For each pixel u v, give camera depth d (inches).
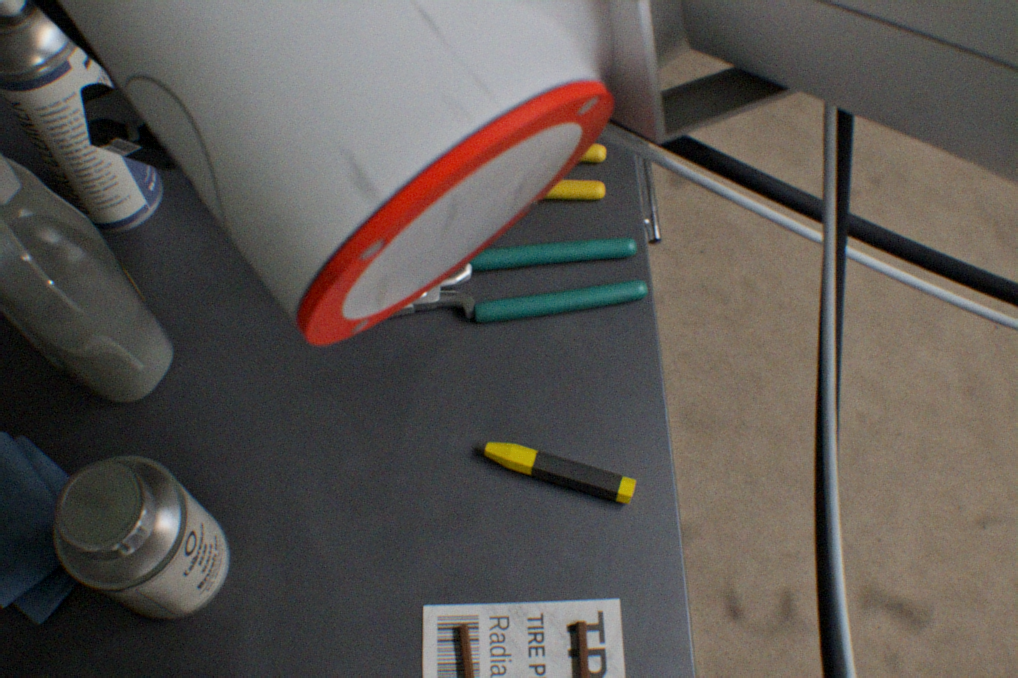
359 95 5.84
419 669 19.02
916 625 53.30
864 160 71.31
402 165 5.80
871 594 54.35
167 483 17.79
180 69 6.22
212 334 23.05
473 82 5.93
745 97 8.27
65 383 22.35
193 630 19.36
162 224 24.77
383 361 22.67
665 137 7.58
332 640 19.31
